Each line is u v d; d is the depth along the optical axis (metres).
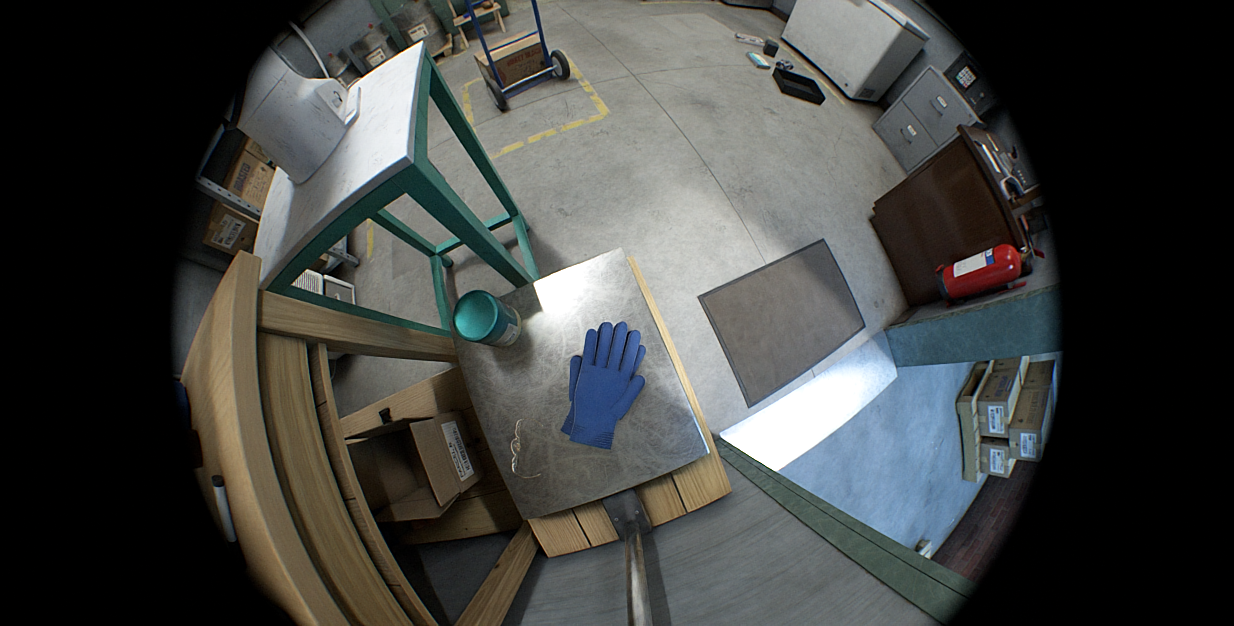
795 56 1.333
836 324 0.971
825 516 0.314
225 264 0.423
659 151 1.115
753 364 0.953
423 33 1.082
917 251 0.831
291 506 0.123
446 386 0.762
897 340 0.891
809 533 0.304
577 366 0.486
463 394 0.758
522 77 1.163
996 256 0.370
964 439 0.803
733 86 1.215
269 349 0.163
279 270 0.208
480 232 0.408
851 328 0.967
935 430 0.865
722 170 1.097
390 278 1.039
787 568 0.262
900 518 0.794
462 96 1.240
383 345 0.376
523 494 0.460
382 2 0.756
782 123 1.164
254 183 0.435
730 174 1.093
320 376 0.243
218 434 0.084
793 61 1.313
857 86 1.085
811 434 0.902
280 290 0.236
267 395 0.146
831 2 0.741
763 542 0.343
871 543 0.206
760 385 0.940
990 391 0.682
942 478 0.806
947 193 0.561
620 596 0.341
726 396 0.941
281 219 0.211
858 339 0.964
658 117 1.156
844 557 0.218
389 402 0.753
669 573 0.365
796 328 0.972
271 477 0.105
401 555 0.615
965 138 0.358
